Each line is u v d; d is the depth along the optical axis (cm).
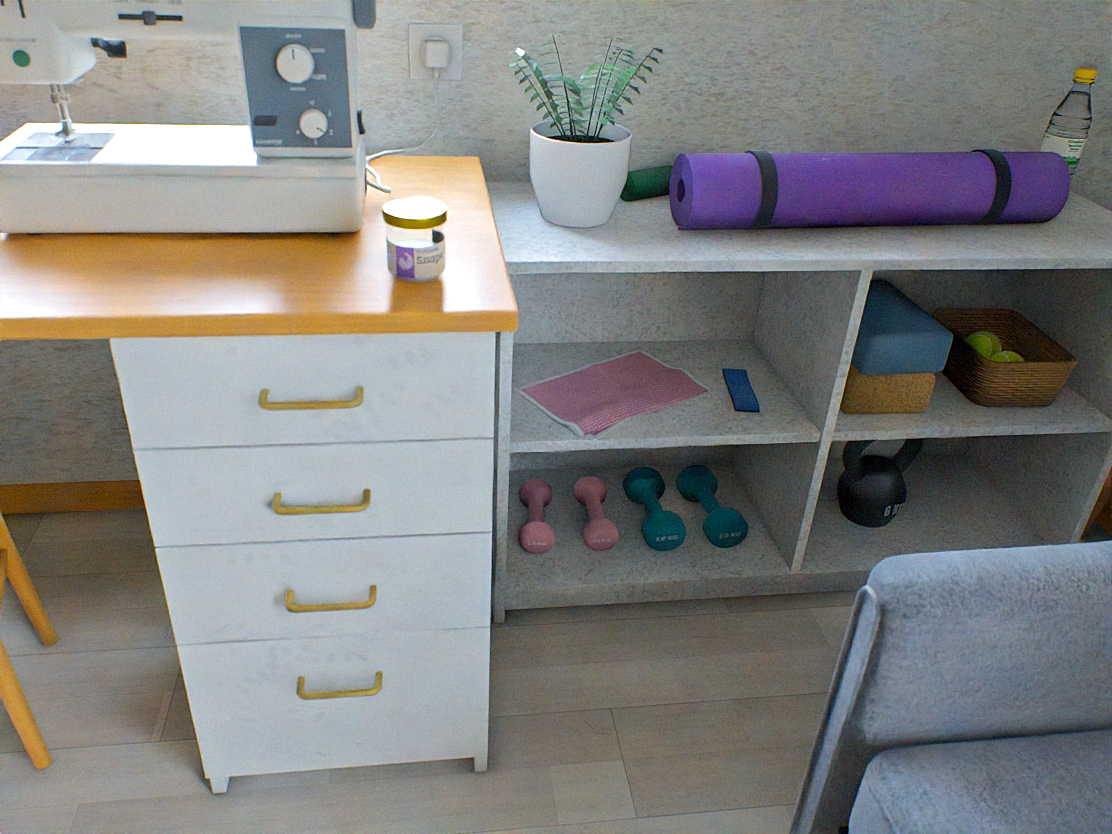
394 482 102.6
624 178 135.6
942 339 147.6
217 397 94.4
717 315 173.4
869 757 91.4
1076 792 82.6
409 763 133.4
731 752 137.6
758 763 136.1
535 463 185.4
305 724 120.3
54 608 157.0
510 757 135.1
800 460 156.5
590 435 143.8
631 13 147.0
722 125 158.2
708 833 125.9
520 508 174.6
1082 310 162.1
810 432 148.1
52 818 123.4
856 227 143.5
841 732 91.2
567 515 173.4
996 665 86.5
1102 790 82.8
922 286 176.0
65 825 122.6
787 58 153.8
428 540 107.4
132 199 101.2
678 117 156.5
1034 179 141.1
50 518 177.6
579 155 129.5
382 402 97.2
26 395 167.1
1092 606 84.0
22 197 99.6
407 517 105.3
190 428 95.8
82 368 165.8
